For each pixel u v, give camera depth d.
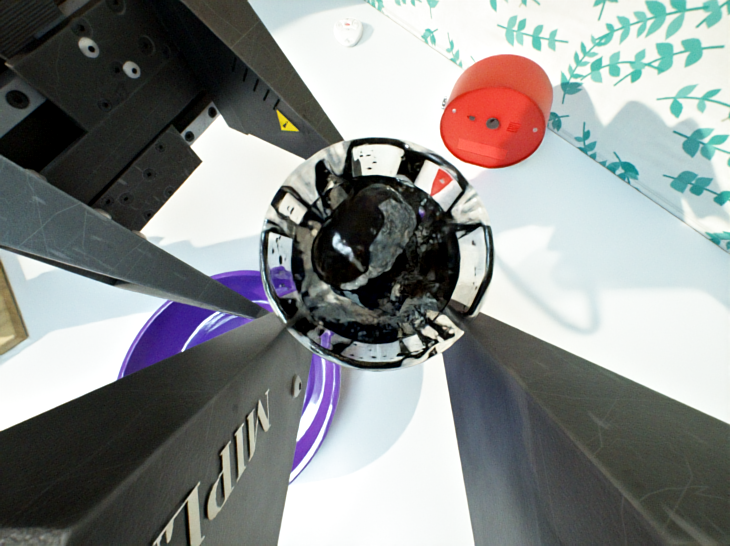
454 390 0.088
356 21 0.466
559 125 0.375
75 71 0.106
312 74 0.447
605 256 0.323
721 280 0.308
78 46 0.104
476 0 0.358
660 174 0.321
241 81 0.129
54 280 0.350
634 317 0.300
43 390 0.306
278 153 0.398
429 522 0.251
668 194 0.328
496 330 0.073
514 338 0.068
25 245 0.087
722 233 0.311
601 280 0.314
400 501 0.257
